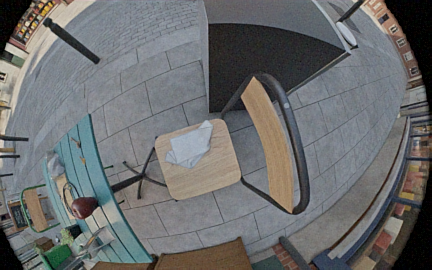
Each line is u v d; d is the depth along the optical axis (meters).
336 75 1.046
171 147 0.565
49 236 0.950
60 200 0.293
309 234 0.834
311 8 0.207
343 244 0.462
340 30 0.472
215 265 0.713
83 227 0.289
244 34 0.235
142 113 1.035
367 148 0.998
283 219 0.983
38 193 0.999
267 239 0.975
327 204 0.980
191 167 0.555
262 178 1.004
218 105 0.826
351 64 1.059
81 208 0.216
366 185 0.781
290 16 0.203
